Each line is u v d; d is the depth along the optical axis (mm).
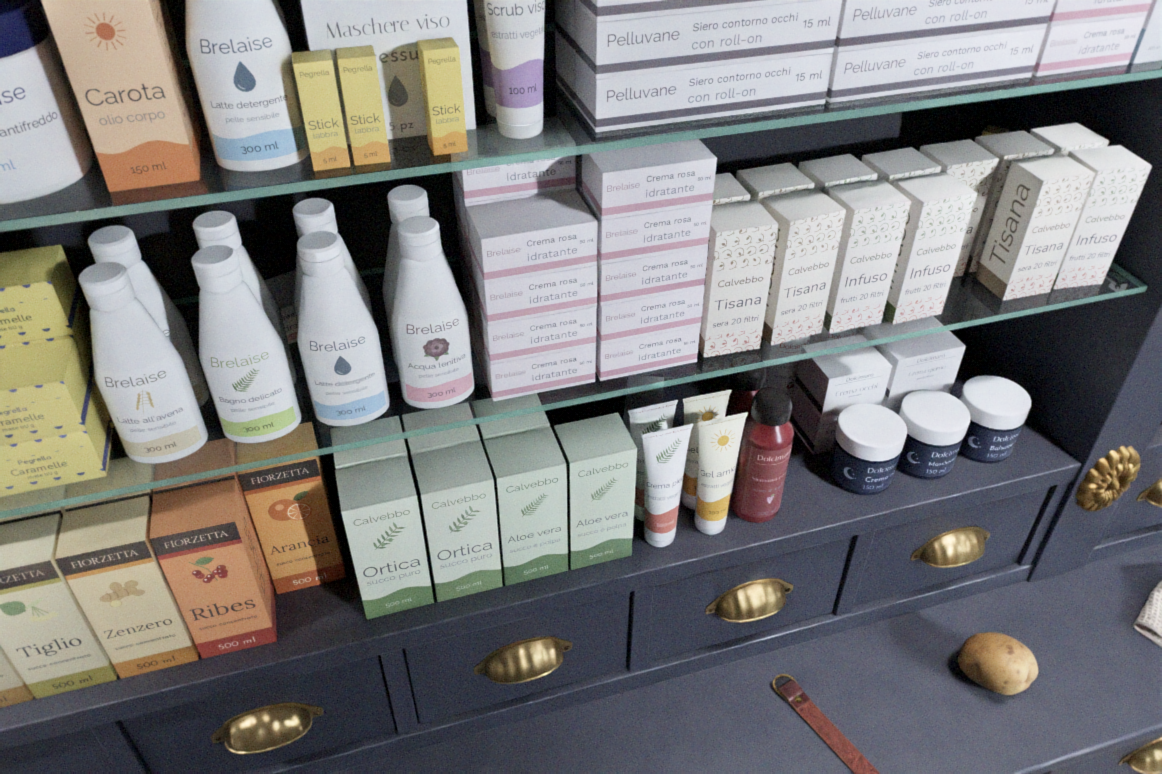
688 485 1064
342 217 984
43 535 815
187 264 965
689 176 761
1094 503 1184
